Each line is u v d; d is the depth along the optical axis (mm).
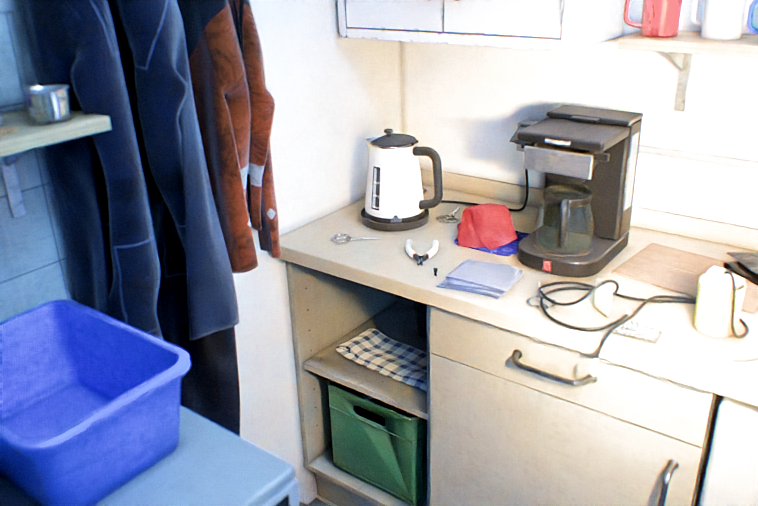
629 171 1570
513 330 1420
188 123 1333
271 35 1661
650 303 1429
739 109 1579
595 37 1552
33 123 1108
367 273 1615
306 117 1817
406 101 2124
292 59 1732
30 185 1270
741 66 1548
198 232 1387
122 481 1055
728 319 1280
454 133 2060
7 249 1261
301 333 1958
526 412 1521
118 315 1297
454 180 2095
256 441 1939
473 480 1688
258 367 1880
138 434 1052
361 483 2038
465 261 1603
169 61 1249
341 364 1974
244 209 1508
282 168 1788
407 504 1955
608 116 1546
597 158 1461
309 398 2052
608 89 1745
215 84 1405
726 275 1321
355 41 1903
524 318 1395
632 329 1327
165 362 1126
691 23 1580
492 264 1583
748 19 1365
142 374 1174
